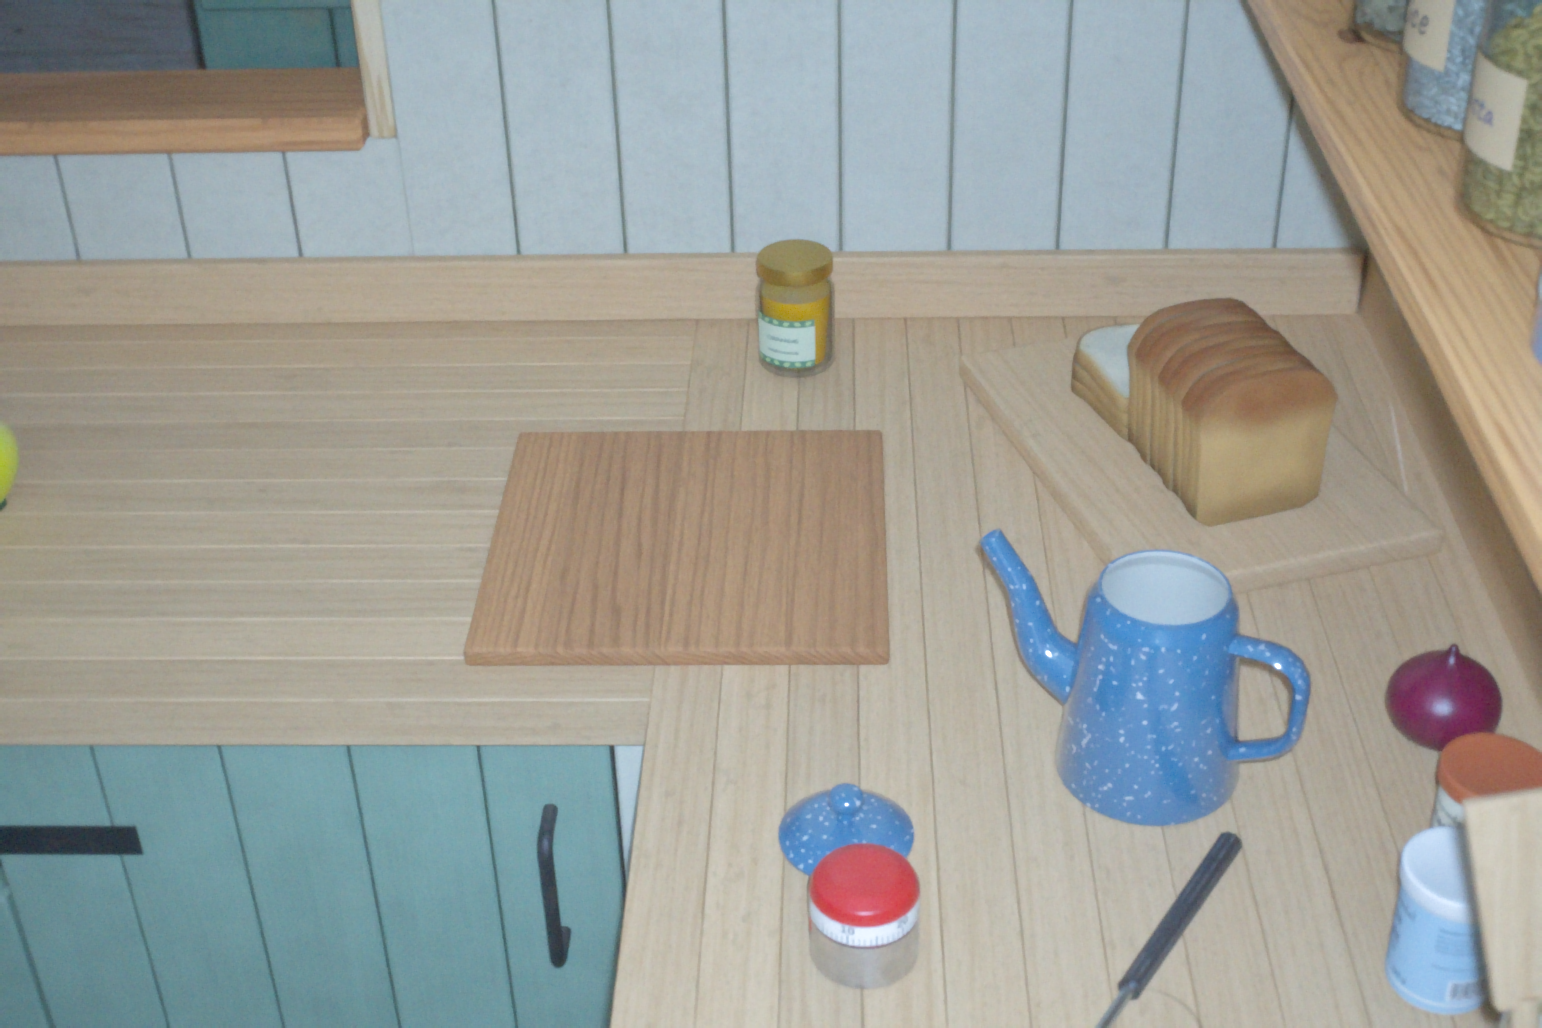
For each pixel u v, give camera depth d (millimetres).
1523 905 831
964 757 1291
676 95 1692
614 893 1475
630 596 1422
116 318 1804
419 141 1720
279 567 1486
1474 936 1066
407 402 1684
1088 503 1497
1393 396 1656
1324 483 1513
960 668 1368
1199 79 1672
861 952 1109
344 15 1772
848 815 1208
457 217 1759
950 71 1676
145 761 1416
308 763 1413
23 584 1475
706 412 1659
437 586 1462
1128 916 1170
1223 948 1148
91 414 1679
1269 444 1435
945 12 1646
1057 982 1129
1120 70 1670
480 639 1384
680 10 1651
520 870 1464
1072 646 1265
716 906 1185
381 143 1722
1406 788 1257
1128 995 1082
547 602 1418
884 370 1710
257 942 1512
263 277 1778
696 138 1713
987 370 1666
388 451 1619
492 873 1468
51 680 1379
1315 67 1190
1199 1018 1106
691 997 1126
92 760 1419
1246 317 1487
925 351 1736
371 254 1781
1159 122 1694
